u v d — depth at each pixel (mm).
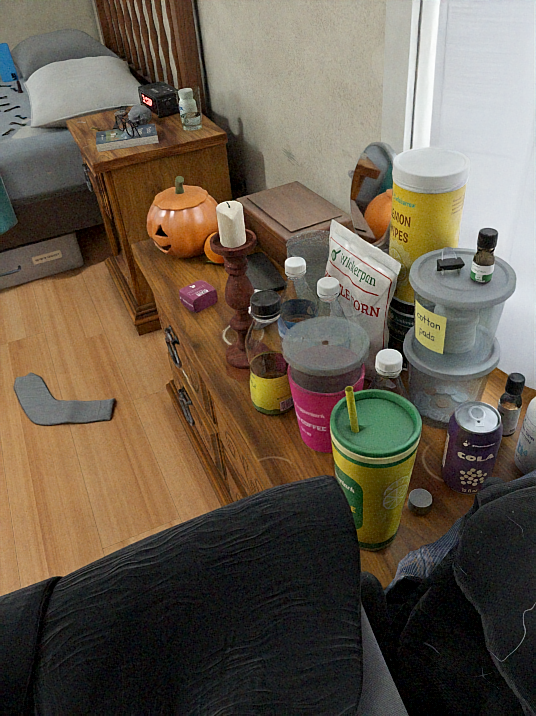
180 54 2025
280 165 1746
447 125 853
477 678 469
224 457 1289
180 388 1485
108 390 1823
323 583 448
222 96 2011
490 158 845
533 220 755
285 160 1702
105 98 2113
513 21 728
